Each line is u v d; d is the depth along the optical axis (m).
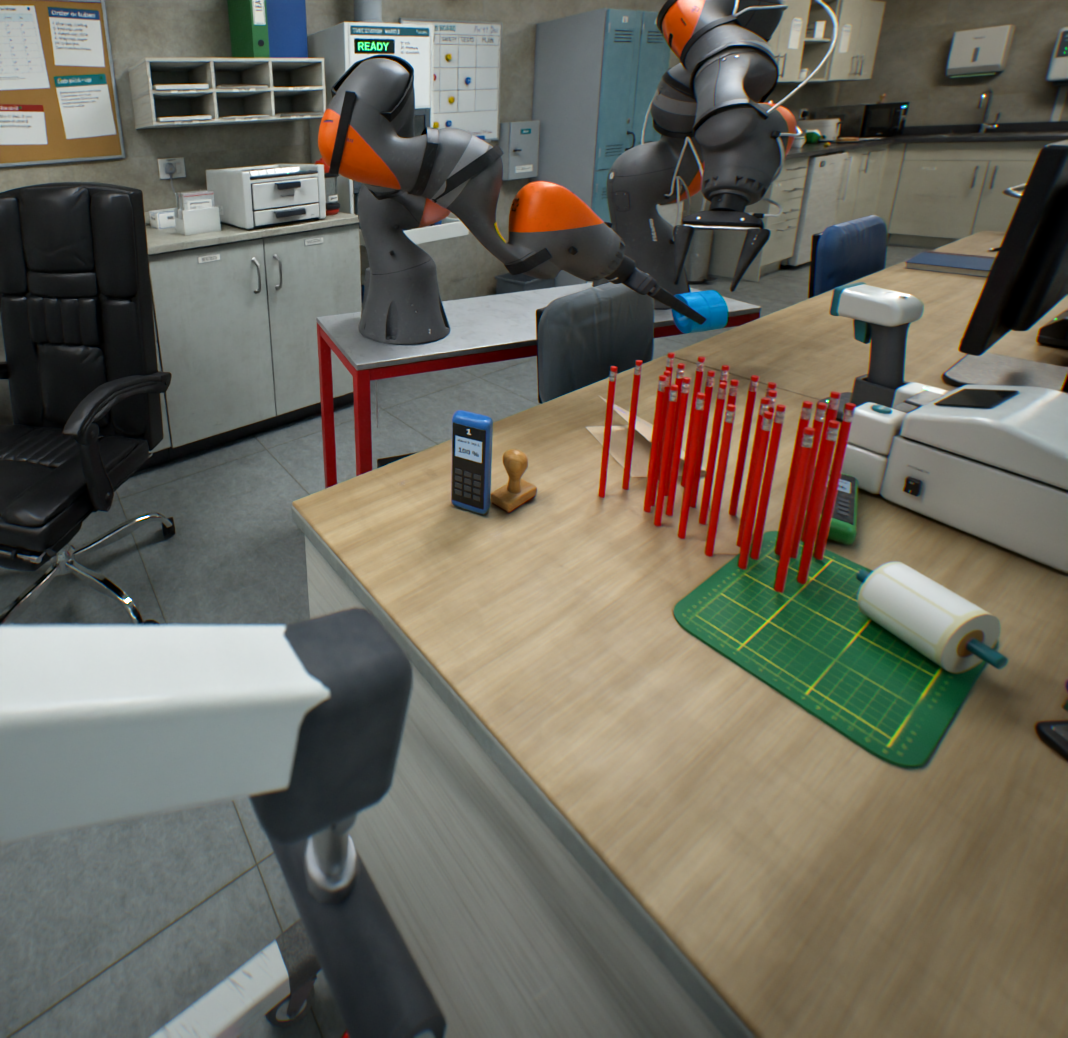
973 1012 0.309
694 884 0.367
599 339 1.215
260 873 0.961
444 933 0.619
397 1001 0.288
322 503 0.771
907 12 4.787
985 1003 0.311
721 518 0.693
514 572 0.631
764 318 1.333
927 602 0.492
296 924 0.789
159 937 0.891
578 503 0.737
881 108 4.700
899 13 4.829
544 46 3.283
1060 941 0.332
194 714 0.239
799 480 0.545
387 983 0.294
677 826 0.397
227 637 0.286
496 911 0.522
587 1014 0.436
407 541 0.690
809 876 0.367
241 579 1.607
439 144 0.958
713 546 0.631
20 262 1.583
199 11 2.389
